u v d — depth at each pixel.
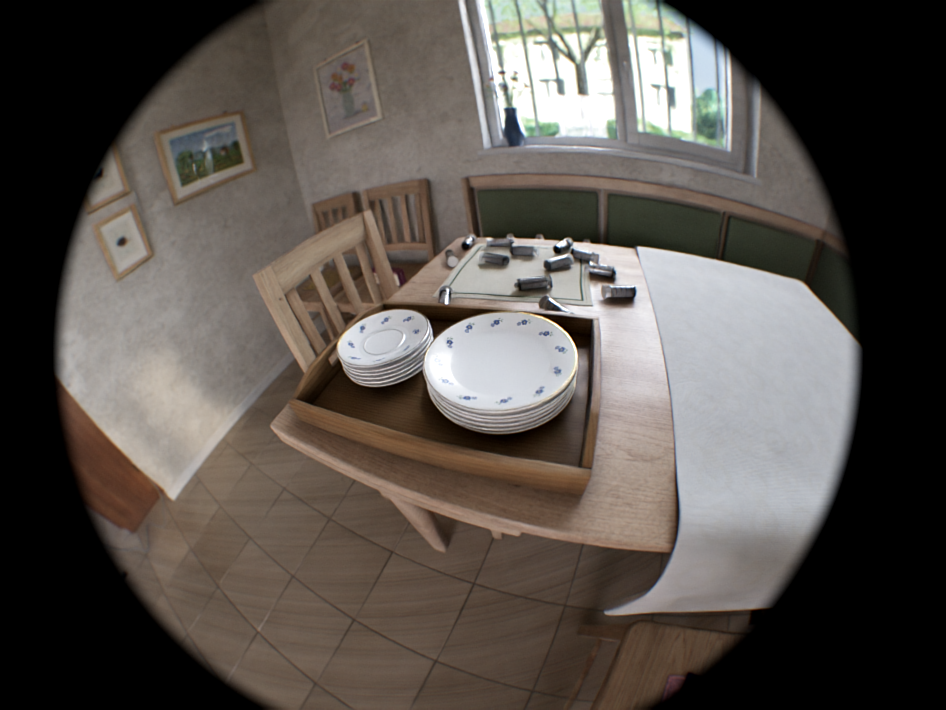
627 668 0.244
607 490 0.272
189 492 1.084
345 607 0.718
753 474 0.215
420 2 0.732
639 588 0.629
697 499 0.219
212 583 0.711
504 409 0.306
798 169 0.542
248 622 0.612
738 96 0.566
